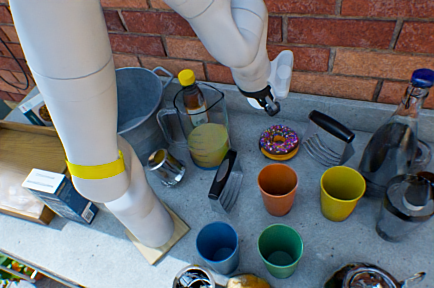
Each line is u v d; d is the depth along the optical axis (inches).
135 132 30.47
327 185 27.36
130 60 39.42
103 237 31.26
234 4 16.96
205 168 33.33
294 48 29.41
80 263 30.05
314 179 30.79
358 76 29.55
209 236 26.01
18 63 48.77
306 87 32.47
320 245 26.96
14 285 69.28
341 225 27.64
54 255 31.07
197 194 32.22
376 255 25.67
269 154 31.98
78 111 14.71
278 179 28.60
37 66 12.95
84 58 12.91
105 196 20.34
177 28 32.62
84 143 16.52
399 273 24.59
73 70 13.02
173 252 29.00
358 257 25.83
